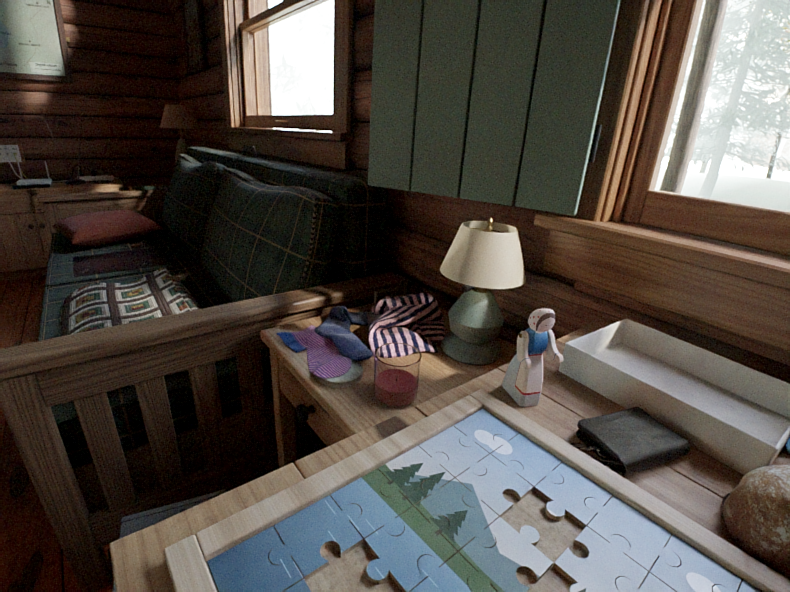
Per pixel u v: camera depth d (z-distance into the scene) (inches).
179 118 98.66
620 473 14.56
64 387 28.27
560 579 10.83
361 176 52.32
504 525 12.18
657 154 26.42
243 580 10.14
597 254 28.41
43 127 105.00
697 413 16.16
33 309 86.02
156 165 125.41
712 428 15.76
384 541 11.47
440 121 29.89
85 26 103.49
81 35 103.10
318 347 32.35
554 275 33.18
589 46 23.51
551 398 19.32
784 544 10.83
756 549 11.41
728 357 24.27
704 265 22.28
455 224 39.84
